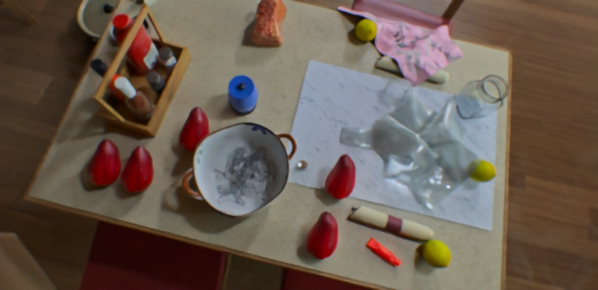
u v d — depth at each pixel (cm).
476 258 83.8
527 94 186.0
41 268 146.0
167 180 85.5
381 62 96.5
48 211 153.5
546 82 189.1
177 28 99.2
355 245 83.2
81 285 103.5
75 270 146.6
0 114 166.1
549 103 185.1
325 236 76.4
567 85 189.2
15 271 130.7
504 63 101.8
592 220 166.2
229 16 101.4
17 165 159.0
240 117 91.8
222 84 94.4
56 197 82.7
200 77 94.7
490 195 88.7
